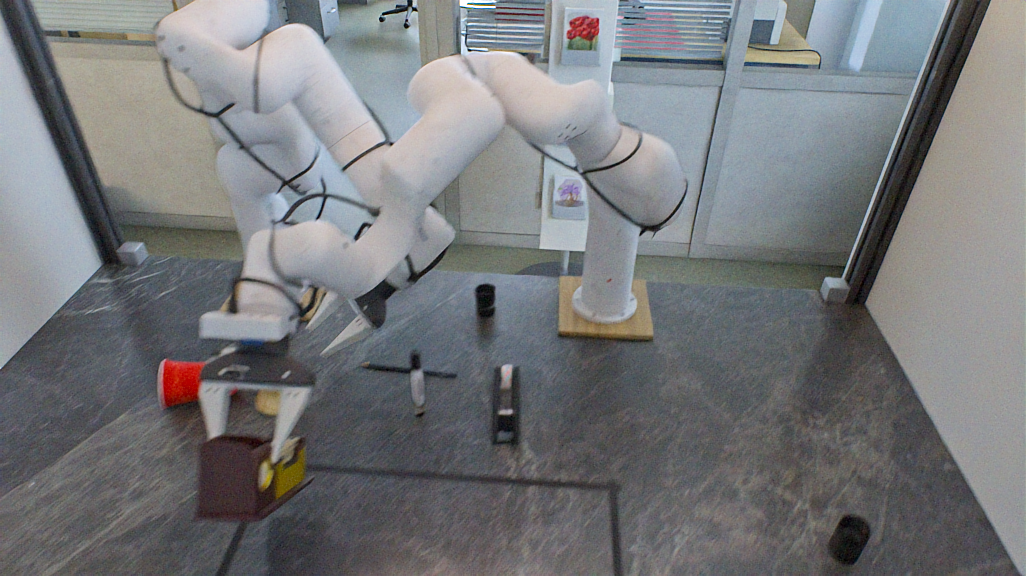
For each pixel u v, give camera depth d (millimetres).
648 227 1131
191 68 914
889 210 1247
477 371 1198
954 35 1060
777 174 2831
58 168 1297
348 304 1346
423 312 1330
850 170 2795
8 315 1194
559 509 972
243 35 953
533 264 3028
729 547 928
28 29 1154
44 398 1128
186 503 969
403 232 906
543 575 890
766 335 1292
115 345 1237
